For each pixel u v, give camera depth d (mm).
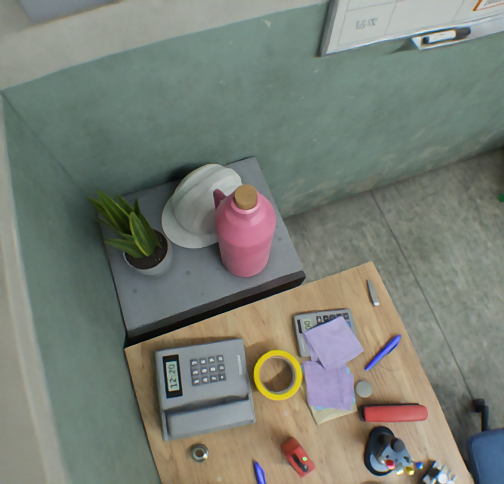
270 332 935
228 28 729
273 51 825
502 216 1842
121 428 723
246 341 928
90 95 762
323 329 914
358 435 860
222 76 842
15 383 452
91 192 1078
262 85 914
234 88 891
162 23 668
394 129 1367
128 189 1130
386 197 1869
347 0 736
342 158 1441
